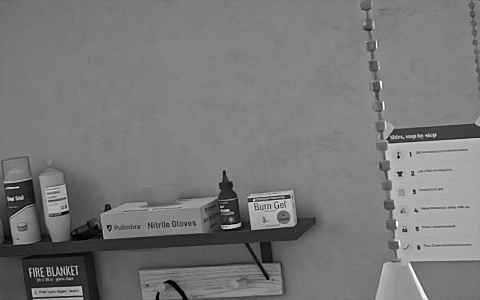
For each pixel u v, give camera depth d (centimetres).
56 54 215.4
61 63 215.3
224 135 204.4
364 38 191.3
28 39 217.3
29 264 220.5
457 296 192.2
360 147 194.7
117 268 217.8
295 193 200.8
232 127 203.5
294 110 198.3
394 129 191.8
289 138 199.6
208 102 204.6
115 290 218.8
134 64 209.2
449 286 192.5
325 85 195.4
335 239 199.2
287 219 192.8
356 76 192.9
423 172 191.0
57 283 218.6
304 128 198.1
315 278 201.9
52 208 208.6
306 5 194.4
